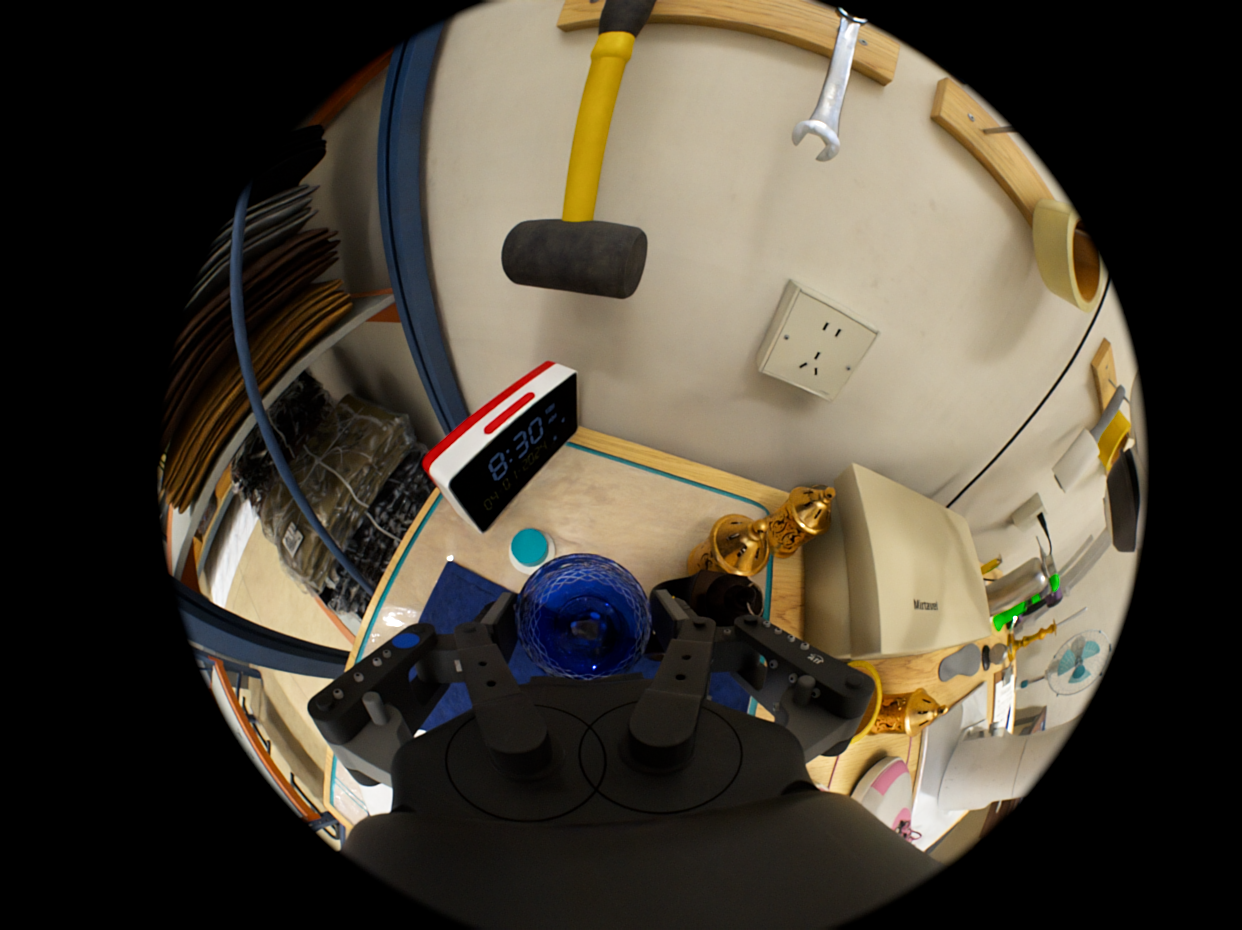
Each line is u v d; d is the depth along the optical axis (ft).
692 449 1.230
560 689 0.172
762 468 1.206
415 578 0.658
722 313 0.750
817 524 0.796
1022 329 0.274
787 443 1.060
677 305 0.766
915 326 0.538
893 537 0.661
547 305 0.846
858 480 0.782
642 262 0.561
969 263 0.289
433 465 0.583
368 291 0.741
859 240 0.442
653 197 0.518
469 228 0.612
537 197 0.536
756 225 0.519
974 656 0.658
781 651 0.217
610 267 0.470
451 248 0.672
